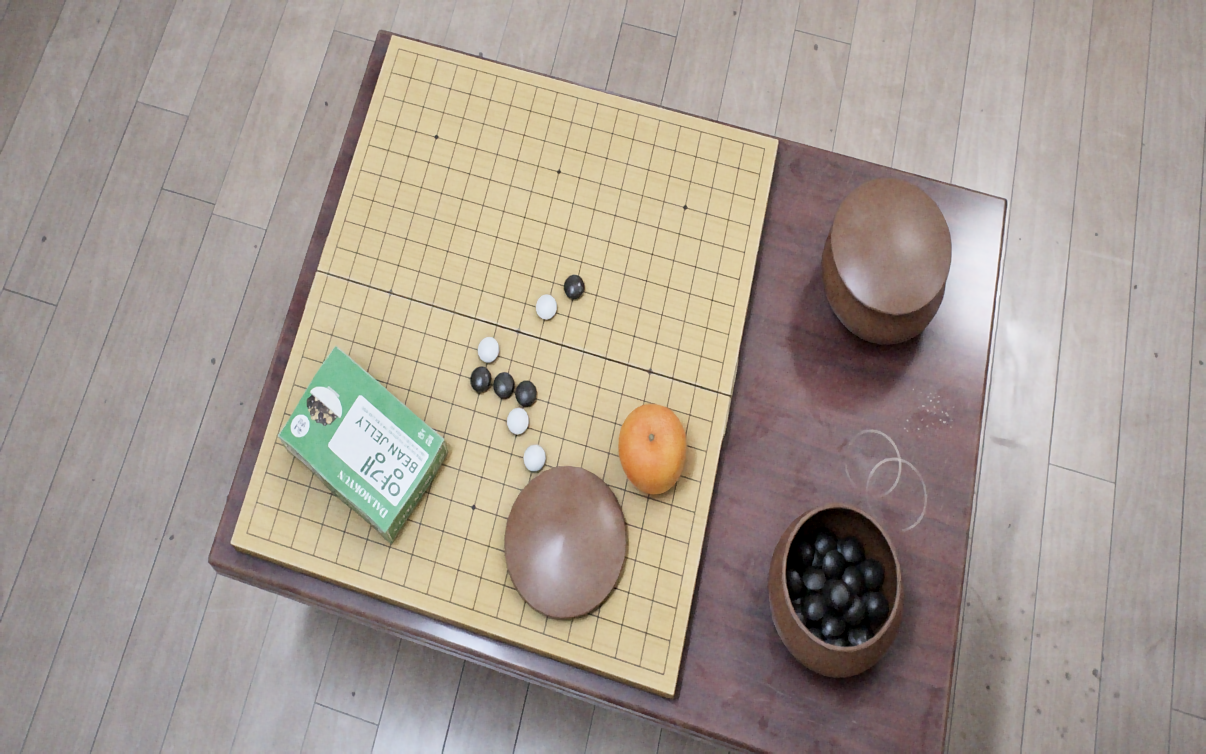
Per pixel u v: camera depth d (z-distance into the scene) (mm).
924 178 1193
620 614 1042
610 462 1088
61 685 1301
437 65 1235
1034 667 1276
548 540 1046
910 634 1045
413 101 1221
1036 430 1363
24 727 1287
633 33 1558
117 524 1360
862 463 1098
